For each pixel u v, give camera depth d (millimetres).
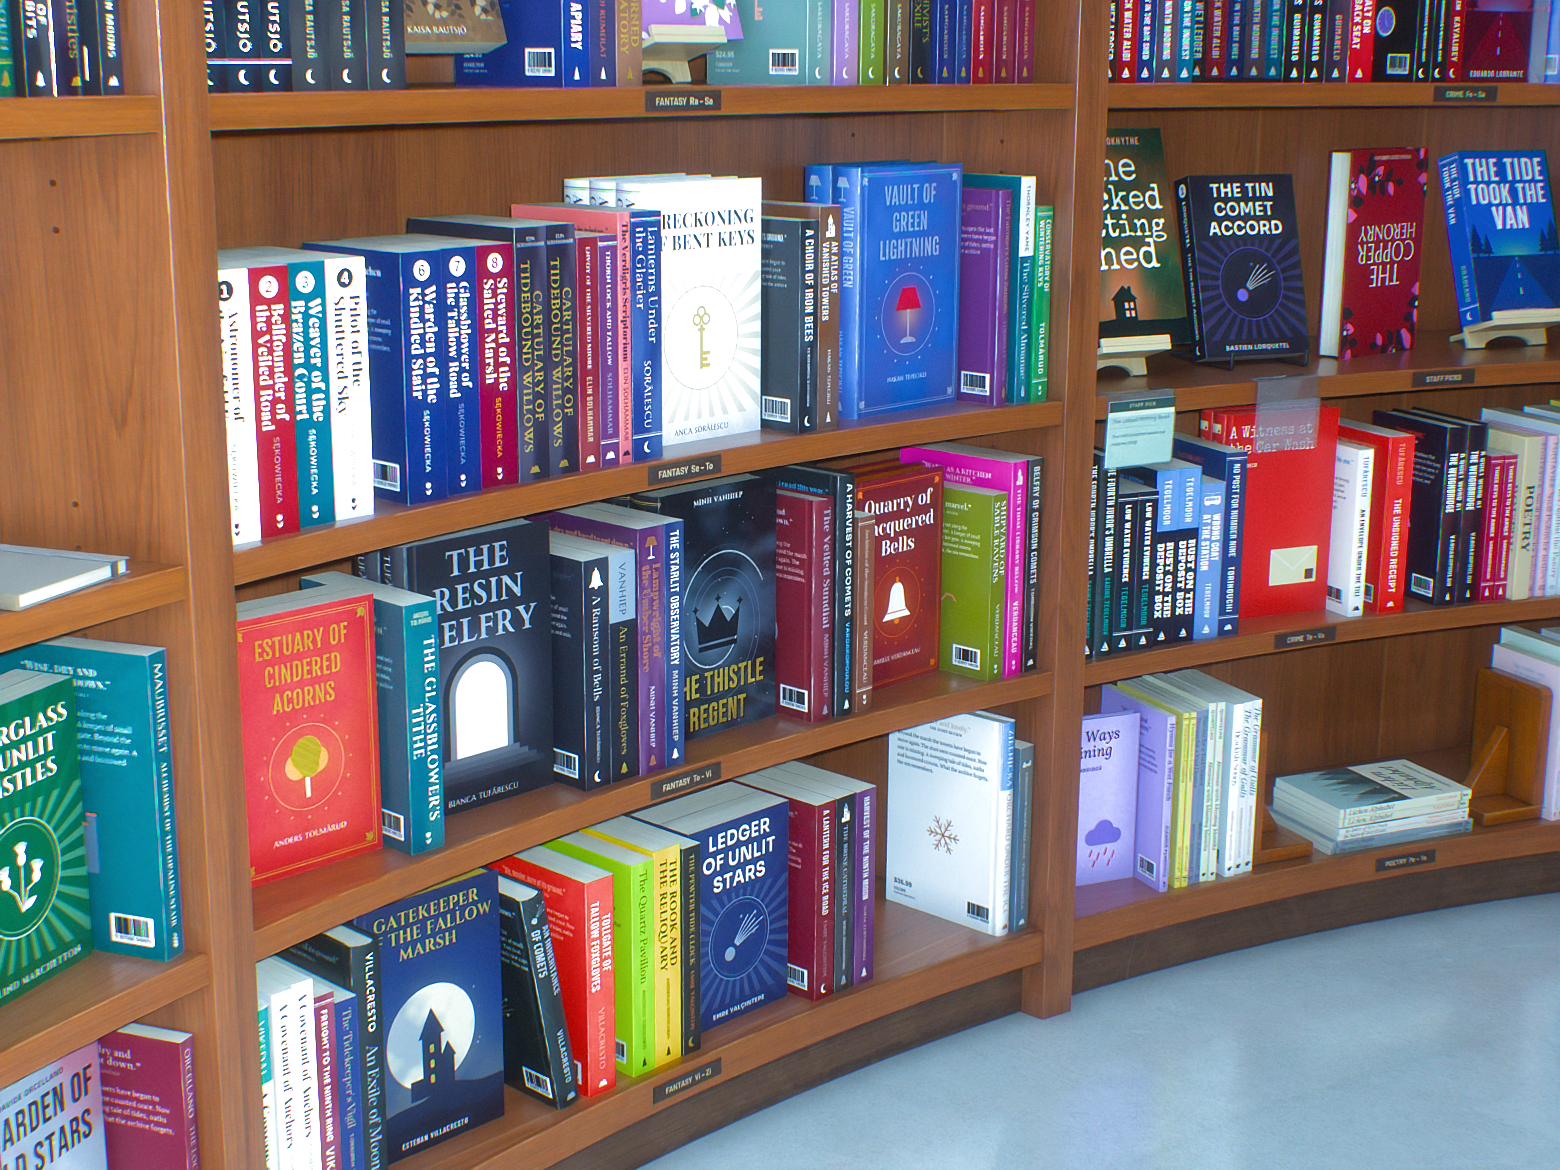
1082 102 2200
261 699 1701
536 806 1914
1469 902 2764
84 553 1514
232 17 1522
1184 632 2459
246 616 1688
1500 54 2513
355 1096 1778
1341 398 2850
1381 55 2487
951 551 2306
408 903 1861
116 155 1476
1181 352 2623
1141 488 2400
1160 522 2409
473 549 1859
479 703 1892
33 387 1543
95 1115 1630
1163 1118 2208
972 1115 2212
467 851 1823
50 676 1546
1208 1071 2311
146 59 1452
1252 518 2535
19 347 1539
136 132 1444
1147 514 2391
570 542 1975
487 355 1781
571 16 1790
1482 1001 2485
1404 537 2582
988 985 2412
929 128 2330
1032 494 2292
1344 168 2550
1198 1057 2343
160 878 1569
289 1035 1704
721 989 2165
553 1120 1975
